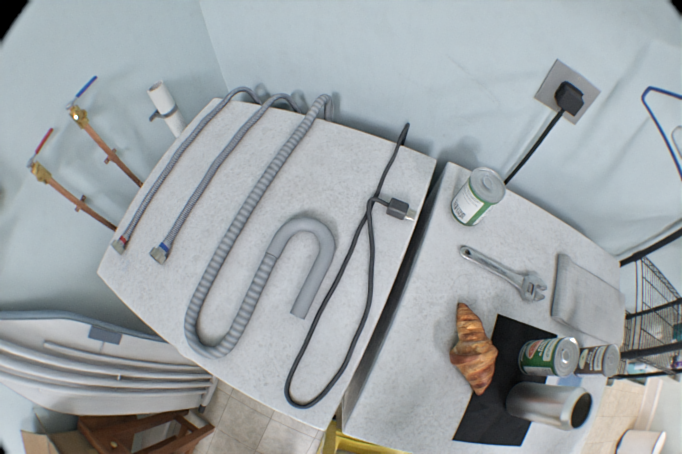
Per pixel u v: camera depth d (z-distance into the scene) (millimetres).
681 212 256
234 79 671
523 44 292
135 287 396
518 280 411
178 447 632
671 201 274
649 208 355
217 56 585
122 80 344
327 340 387
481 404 343
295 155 501
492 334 387
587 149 392
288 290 411
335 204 465
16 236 189
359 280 421
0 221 134
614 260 443
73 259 385
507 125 481
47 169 244
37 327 231
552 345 297
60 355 292
